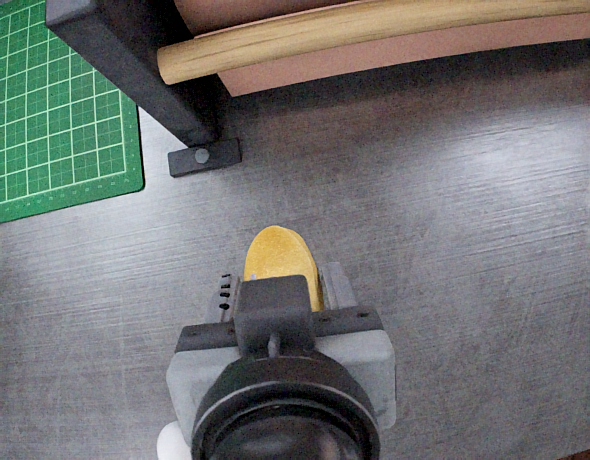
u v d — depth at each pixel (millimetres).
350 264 352
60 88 399
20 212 387
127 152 382
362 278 349
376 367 151
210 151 370
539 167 345
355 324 169
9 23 420
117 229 377
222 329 176
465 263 342
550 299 331
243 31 246
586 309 326
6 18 422
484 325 334
